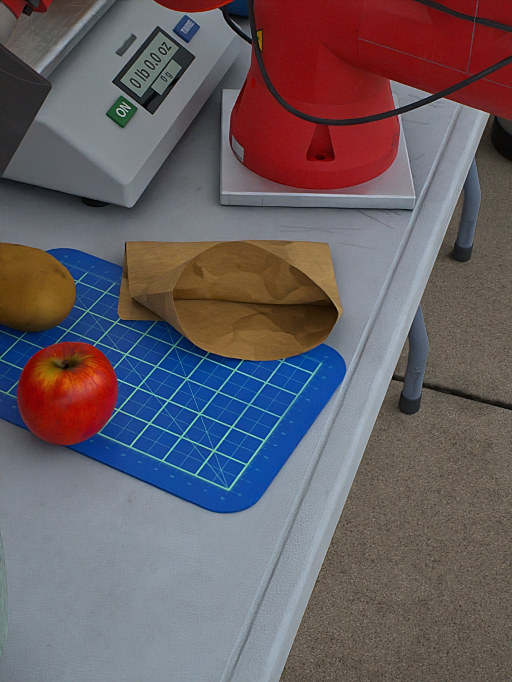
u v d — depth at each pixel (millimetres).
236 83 1207
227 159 1087
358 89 1022
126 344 929
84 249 1013
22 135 492
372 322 963
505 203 2339
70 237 1024
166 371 910
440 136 1153
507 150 2422
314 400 894
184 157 1113
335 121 913
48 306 895
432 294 2139
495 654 1617
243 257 940
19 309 894
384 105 1056
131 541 798
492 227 2284
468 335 2066
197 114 1165
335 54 991
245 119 1067
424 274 1024
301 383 906
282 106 1033
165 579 778
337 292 979
